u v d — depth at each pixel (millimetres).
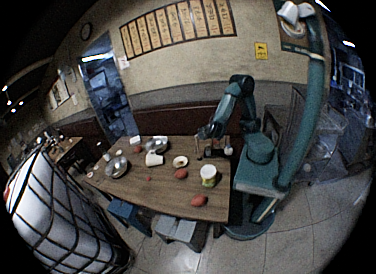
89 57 2686
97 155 1980
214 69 1069
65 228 346
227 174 683
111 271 544
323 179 905
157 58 1129
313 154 781
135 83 1367
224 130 481
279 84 936
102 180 803
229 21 731
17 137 1681
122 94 5517
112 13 809
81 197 964
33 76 1177
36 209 209
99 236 639
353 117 568
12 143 1348
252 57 888
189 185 674
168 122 1473
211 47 945
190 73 1154
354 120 549
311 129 216
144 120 1553
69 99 1900
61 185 672
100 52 2830
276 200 502
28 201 181
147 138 1206
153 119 1506
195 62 1074
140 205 606
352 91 1007
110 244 657
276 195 396
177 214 536
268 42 743
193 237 662
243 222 778
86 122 1988
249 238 688
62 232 305
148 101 1474
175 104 1358
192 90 1257
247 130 584
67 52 1206
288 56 738
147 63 1184
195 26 845
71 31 935
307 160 761
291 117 376
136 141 1137
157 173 794
